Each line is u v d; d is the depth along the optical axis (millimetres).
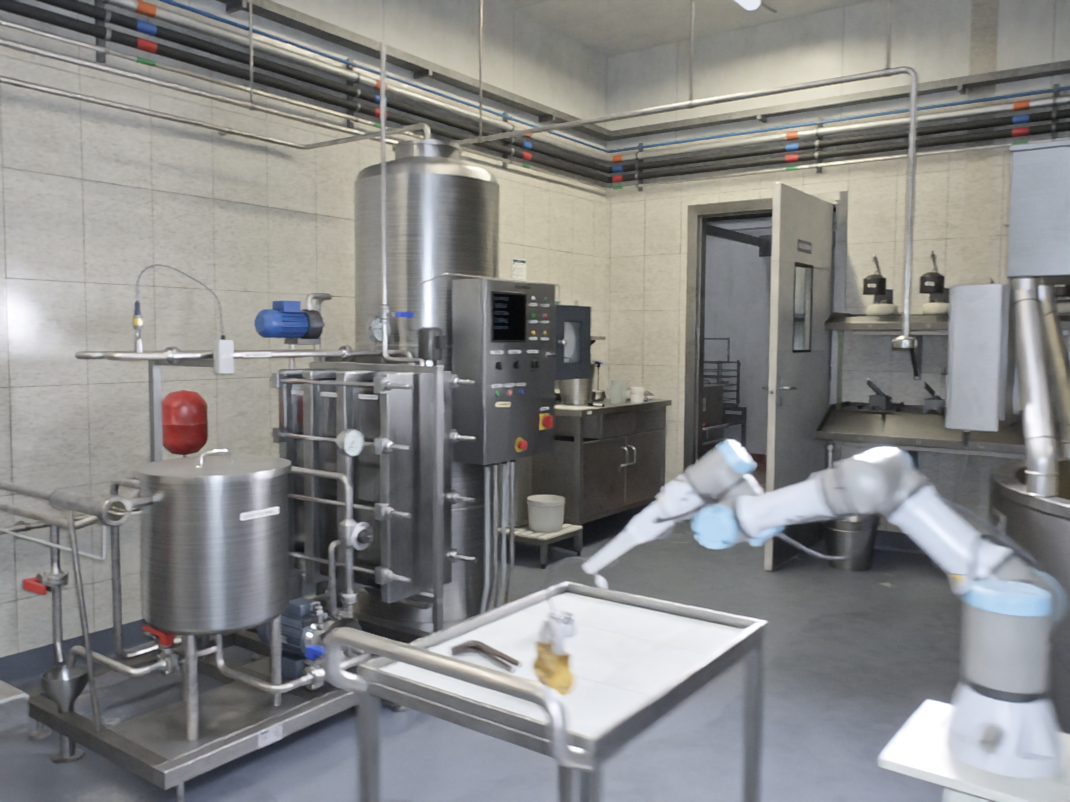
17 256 3231
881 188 5410
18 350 3248
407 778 2610
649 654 1417
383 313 3345
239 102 3551
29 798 2484
